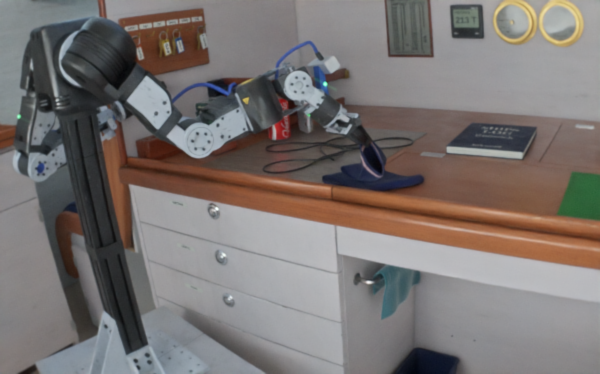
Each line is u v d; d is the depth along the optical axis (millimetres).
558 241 737
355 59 1845
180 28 1426
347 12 1804
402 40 1711
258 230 1159
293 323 1186
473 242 825
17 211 1669
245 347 1328
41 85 860
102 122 1127
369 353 1234
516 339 1278
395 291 1155
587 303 1129
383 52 1772
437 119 1569
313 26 1905
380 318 1259
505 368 1322
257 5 1749
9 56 2099
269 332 1248
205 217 1255
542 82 1475
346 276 1088
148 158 1379
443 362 1415
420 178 1022
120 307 1008
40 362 1122
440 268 912
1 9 2021
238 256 1227
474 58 1586
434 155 1207
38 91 884
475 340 1357
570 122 1409
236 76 1708
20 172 1009
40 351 1767
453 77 1649
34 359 1744
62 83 819
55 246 2419
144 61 1379
